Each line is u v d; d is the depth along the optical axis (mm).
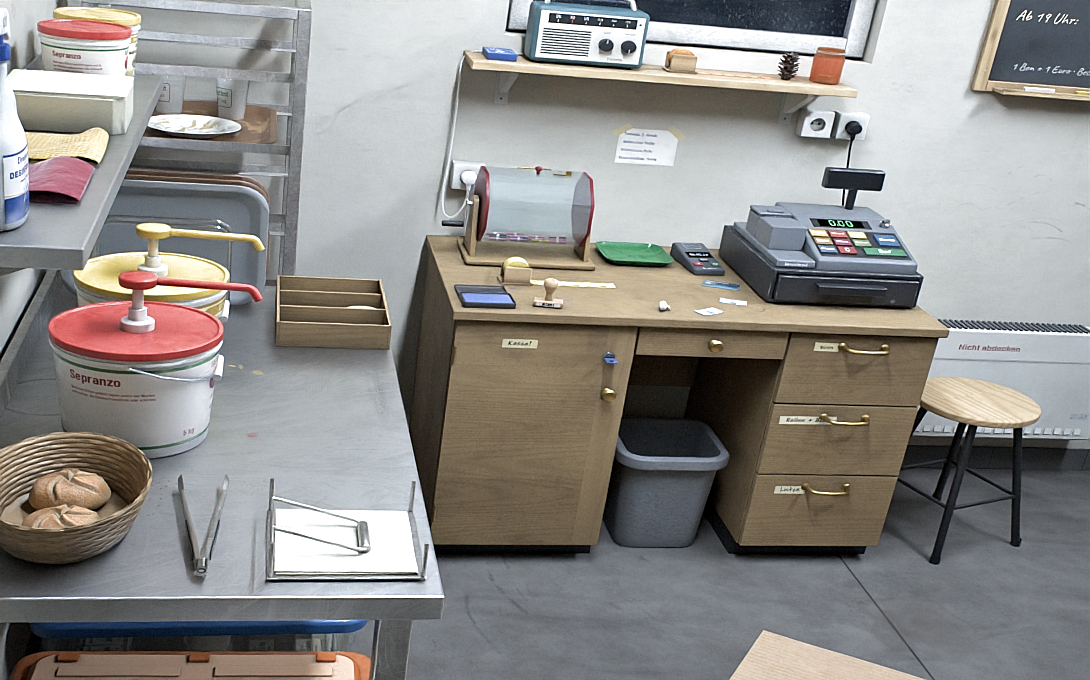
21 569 1599
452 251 3309
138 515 1750
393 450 2014
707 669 2896
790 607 3179
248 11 2600
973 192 3649
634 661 2897
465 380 2990
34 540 1563
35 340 2250
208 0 2593
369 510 1817
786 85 3244
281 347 2365
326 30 3170
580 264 3266
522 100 3325
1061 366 3831
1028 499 3896
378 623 1655
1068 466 4124
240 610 1596
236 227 2480
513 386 3017
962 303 3803
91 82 1998
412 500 1816
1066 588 3408
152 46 3121
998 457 4064
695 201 3525
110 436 1797
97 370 1822
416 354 3592
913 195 3623
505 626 2975
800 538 3346
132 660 2245
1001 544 3604
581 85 3333
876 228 3319
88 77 2033
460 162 3338
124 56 2136
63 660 2219
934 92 3497
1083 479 4074
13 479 1738
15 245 1425
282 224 3278
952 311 3809
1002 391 3541
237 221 2476
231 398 2134
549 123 3363
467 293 2971
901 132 3533
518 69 3118
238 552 1687
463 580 3143
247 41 3068
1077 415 3919
